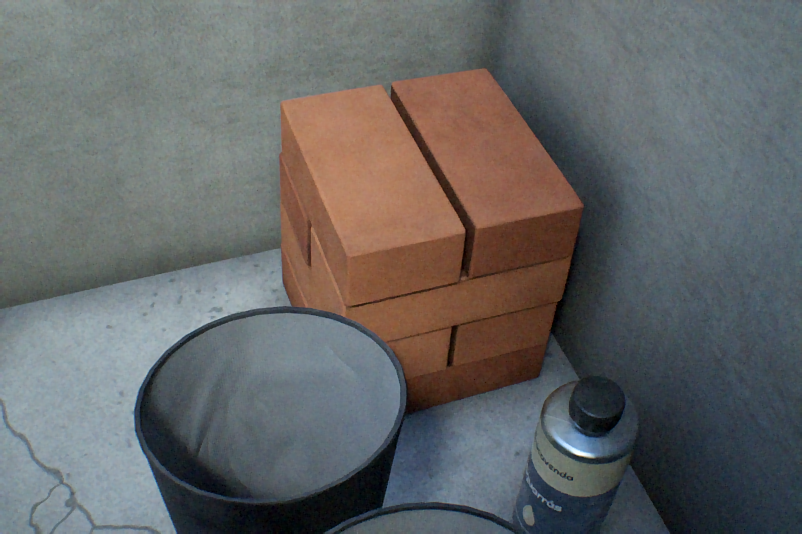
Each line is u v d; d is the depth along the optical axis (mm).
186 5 777
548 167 777
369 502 490
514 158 782
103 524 767
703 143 647
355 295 725
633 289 782
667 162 695
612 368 844
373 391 530
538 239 757
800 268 575
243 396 553
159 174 886
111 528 765
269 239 993
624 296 799
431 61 912
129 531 765
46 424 831
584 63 777
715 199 648
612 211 788
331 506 458
